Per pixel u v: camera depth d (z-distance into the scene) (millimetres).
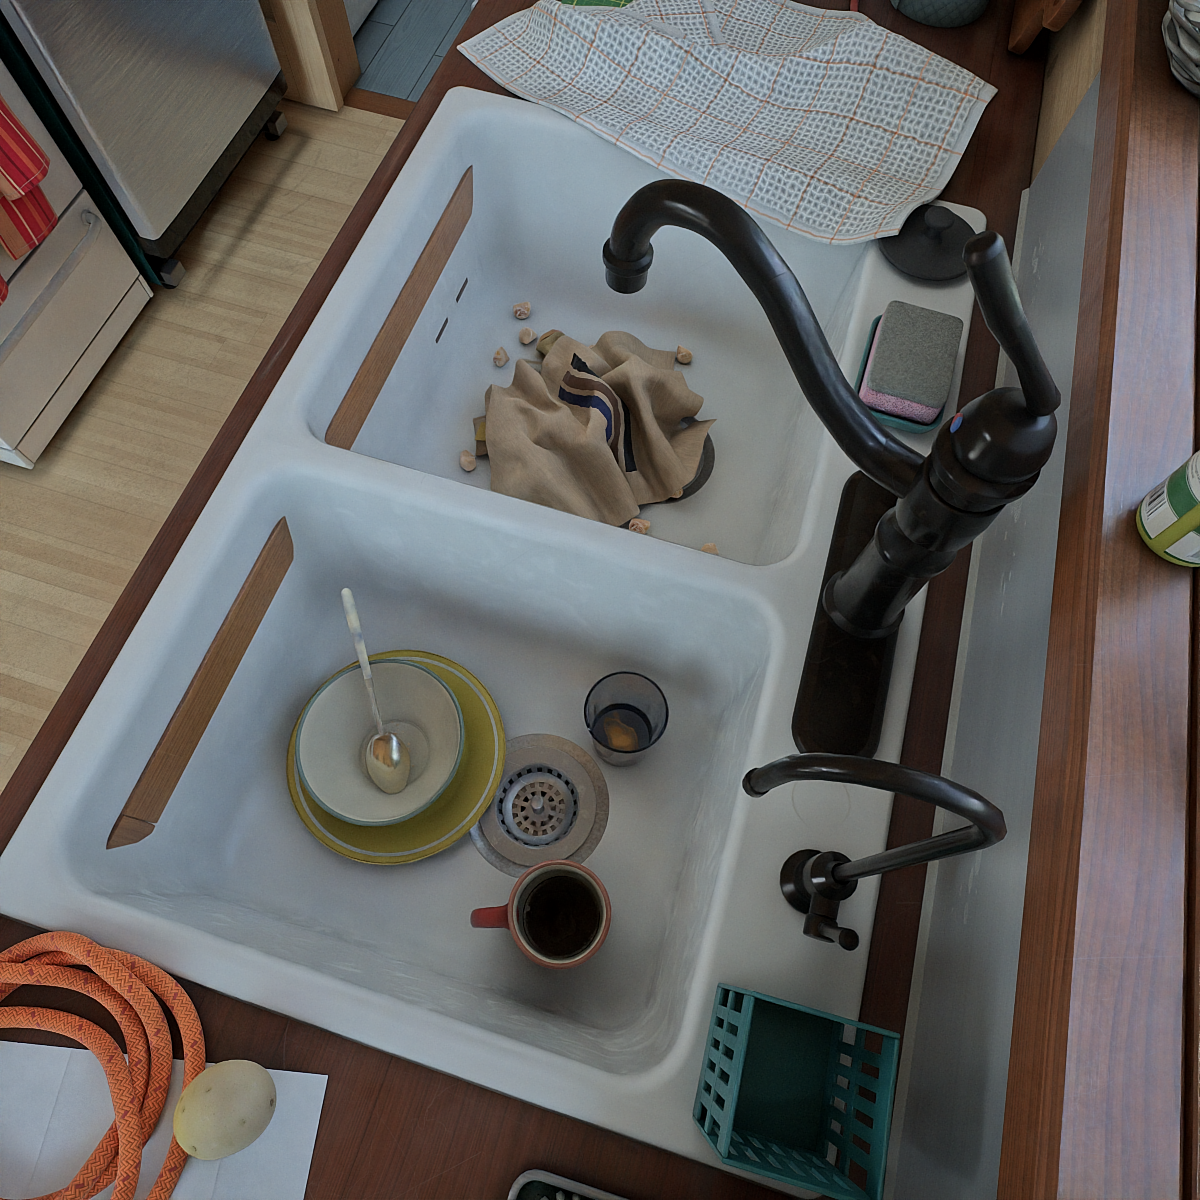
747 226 394
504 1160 469
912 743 574
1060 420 552
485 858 717
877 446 450
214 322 1855
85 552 1618
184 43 1627
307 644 766
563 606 715
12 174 1344
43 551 1616
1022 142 825
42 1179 459
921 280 734
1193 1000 290
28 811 529
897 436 666
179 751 622
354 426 752
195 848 676
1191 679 342
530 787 767
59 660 1528
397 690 736
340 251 740
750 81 825
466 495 632
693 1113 467
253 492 632
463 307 918
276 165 2059
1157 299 420
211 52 1704
